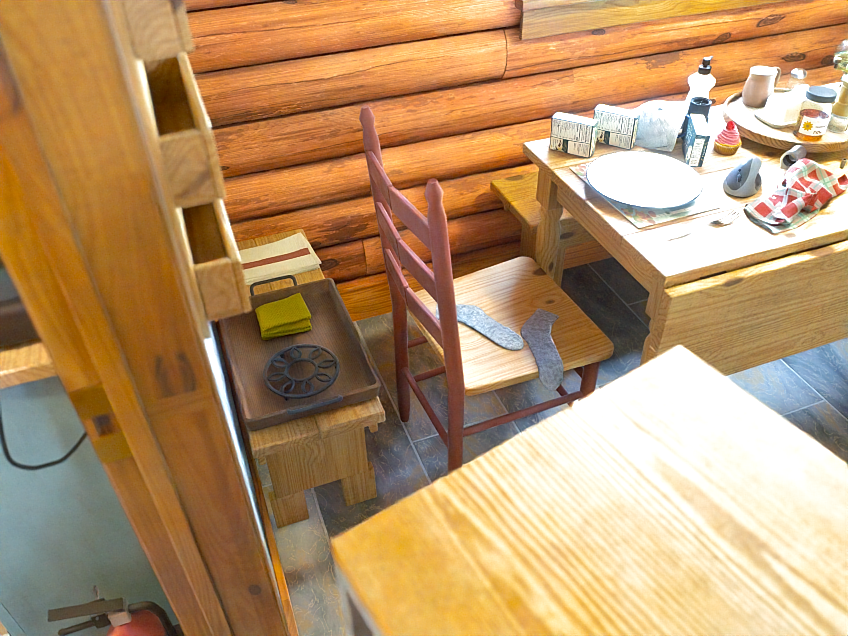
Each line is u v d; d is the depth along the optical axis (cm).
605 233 169.9
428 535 69.7
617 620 62.8
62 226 63.9
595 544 68.6
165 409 82.4
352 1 184.5
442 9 192.9
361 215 223.7
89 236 66.6
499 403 216.1
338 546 68.9
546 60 213.7
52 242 64.4
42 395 106.2
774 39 241.8
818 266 150.7
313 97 195.3
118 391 77.0
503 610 63.7
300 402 155.4
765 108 181.8
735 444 77.6
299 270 192.9
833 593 64.3
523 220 212.9
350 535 69.8
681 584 65.3
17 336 102.2
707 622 62.5
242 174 203.5
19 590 129.7
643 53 226.4
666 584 65.3
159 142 73.8
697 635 61.6
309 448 169.6
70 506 121.7
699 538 68.9
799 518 70.4
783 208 153.4
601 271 266.1
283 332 170.4
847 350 231.1
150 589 142.9
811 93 167.5
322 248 229.1
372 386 154.0
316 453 171.5
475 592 65.1
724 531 69.4
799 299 155.8
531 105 221.1
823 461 75.6
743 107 189.1
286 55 187.1
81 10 55.3
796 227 151.7
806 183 158.2
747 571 66.1
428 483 194.0
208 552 100.9
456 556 67.9
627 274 264.4
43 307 69.3
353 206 222.2
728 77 243.4
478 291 185.4
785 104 176.8
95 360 73.6
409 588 65.5
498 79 216.1
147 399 80.6
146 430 81.7
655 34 221.8
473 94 212.7
